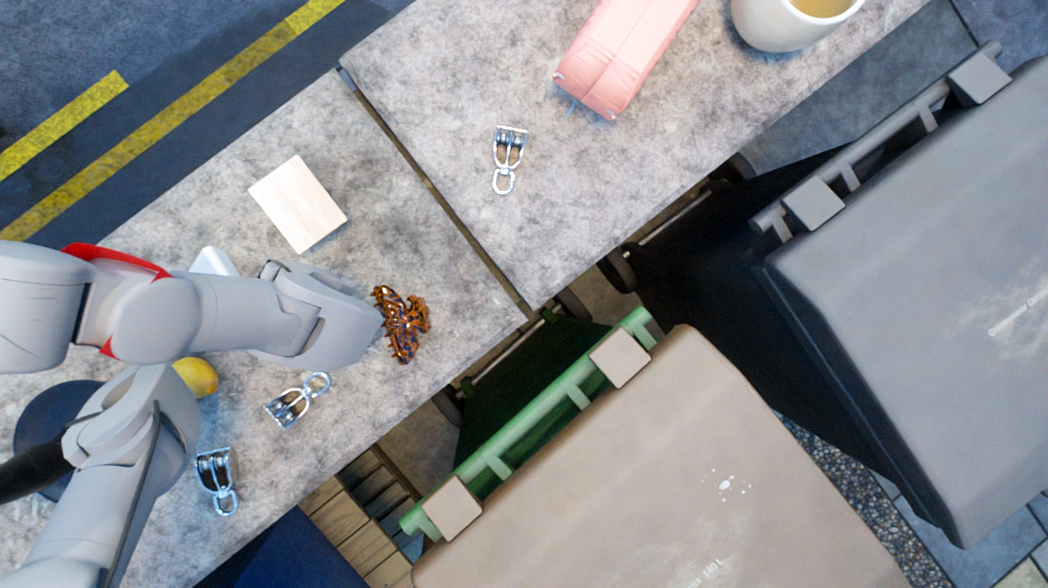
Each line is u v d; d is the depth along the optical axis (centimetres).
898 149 84.5
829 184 80.2
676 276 121.2
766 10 65.9
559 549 68.1
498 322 75.2
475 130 73.5
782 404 112.7
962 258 71.9
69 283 34.0
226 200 70.7
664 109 76.1
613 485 68.5
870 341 71.2
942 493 74.3
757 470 70.6
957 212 71.3
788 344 88.6
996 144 72.9
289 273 53.4
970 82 75.9
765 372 108.9
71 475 70.2
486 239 74.7
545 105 74.3
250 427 72.5
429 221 73.7
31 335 32.7
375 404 74.1
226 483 72.0
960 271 72.0
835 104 178.8
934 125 78.0
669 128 76.3
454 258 74.3
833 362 75.7
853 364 71.8
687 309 130.8
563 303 153.4
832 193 74.4
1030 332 73.9
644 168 76.3
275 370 72.4
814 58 78.2
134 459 47.5
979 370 73.4
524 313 171.8
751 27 69.5
